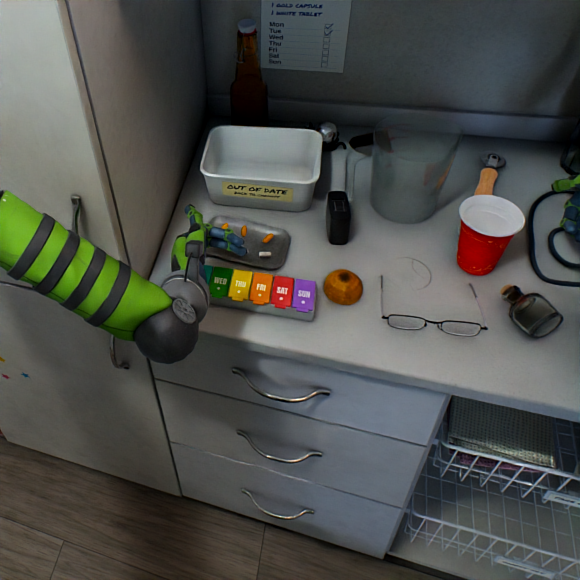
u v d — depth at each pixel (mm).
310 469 1163
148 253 1023
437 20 1025
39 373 1307
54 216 893
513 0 963
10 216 663
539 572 1186
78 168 800
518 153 1084
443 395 857
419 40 1059
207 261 1037
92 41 718
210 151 1138
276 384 995
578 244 931
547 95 1046
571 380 789
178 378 1100
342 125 1221
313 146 1111
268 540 1494
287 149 1139
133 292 683
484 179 1028
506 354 829
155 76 955
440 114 1129
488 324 865
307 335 904
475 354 837
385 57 1102
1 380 1413
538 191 1016
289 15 1111
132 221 927
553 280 847
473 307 888
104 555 1535
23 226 663
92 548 1552
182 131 1143
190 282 779
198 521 1552
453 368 829
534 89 1047
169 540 1533
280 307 910
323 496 1225
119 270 691
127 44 826
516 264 925
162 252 1069
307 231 1044
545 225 966
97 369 1193
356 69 1138
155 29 930
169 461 1388
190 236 863
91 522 1597
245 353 964
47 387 1344
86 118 733
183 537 1532
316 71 1171
